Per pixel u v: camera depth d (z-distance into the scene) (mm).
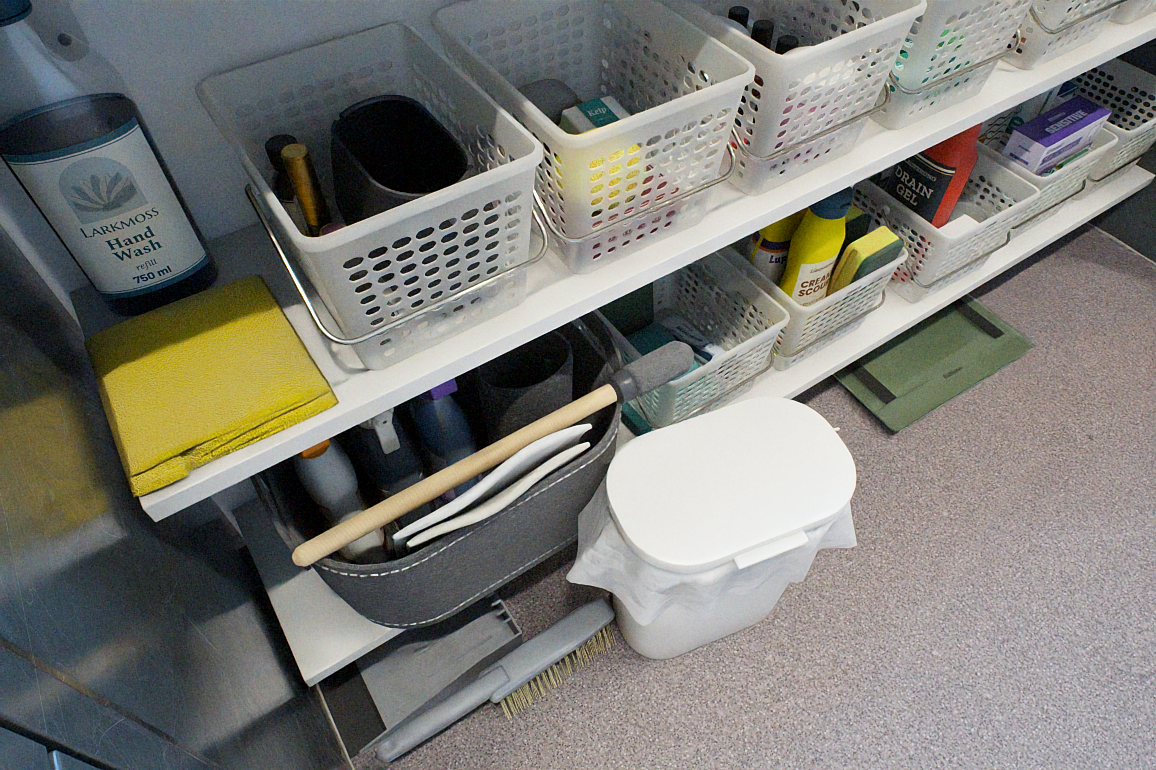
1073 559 952
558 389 705
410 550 633
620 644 881
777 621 900
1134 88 1193
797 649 880
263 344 531
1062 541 967
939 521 984
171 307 538
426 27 597
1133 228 1291
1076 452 1051
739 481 681
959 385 1099
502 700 806
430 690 844
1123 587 930
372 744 807
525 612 904
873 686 854
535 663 806
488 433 753
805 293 885
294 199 533
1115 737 823
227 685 480
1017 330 1191
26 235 532
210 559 632
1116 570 944
